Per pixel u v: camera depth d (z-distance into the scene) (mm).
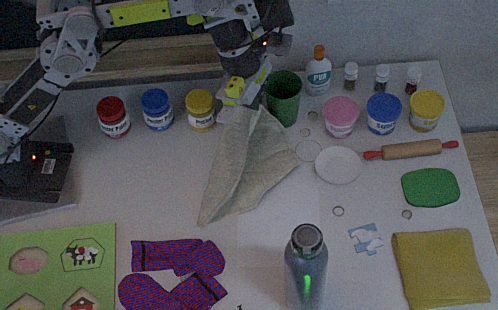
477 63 1477
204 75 1444
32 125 1351
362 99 1371
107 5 968
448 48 1430
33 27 1283
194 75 1442
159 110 1292
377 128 1296
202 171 1290
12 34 1293
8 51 1323
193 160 1305
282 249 1190
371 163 1284
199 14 1008
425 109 1274
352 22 1347
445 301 1109
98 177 1292
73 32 981
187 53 1333
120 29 1303
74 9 963
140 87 1413
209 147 1320
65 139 1328
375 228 1204
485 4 1333
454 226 1202
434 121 1289
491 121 1658
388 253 1178
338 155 1292
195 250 1170
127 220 1236
